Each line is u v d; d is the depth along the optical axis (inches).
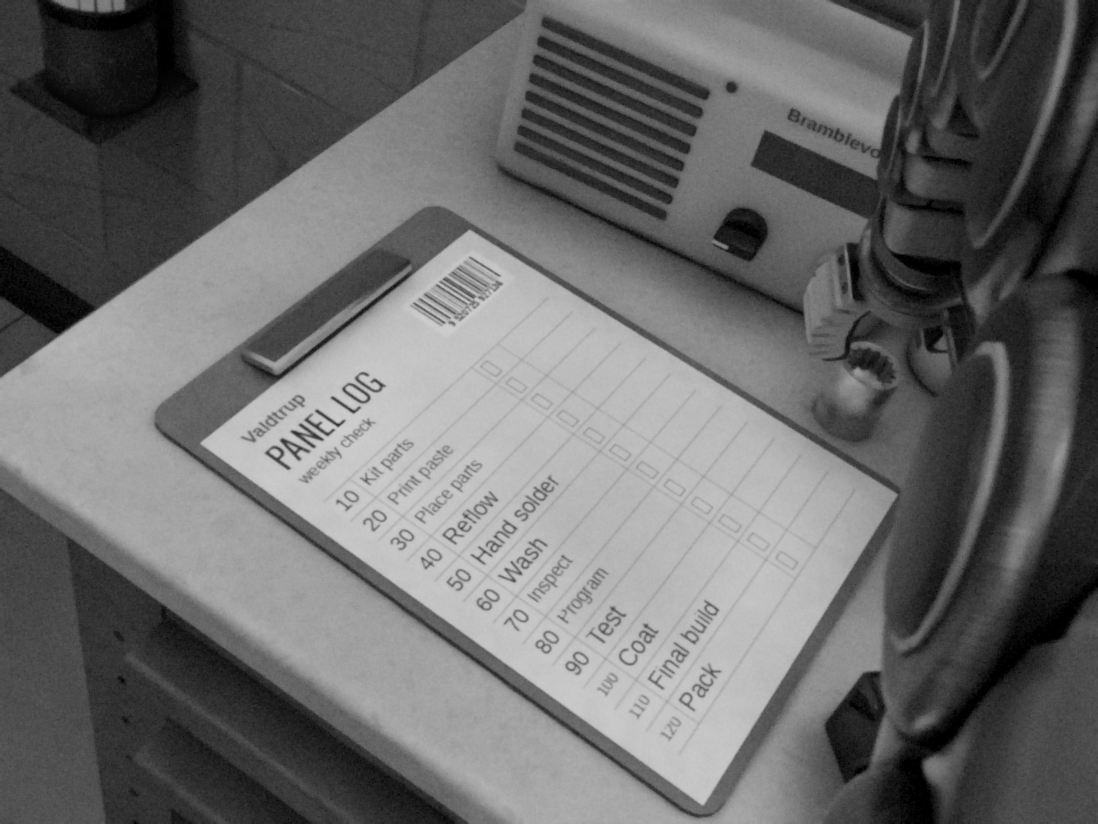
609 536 23.93
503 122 29.64
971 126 12.14
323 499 23.22
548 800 20.39
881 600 24.37
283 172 52.07
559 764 20.84
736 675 22.46
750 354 28.18
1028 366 4.74
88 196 60.70
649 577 23.49
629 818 20.46
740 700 22.14
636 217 29.44
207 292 26.23
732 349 28.17
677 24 26.49
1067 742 4.27
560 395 26.06
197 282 26.36
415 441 24.53
